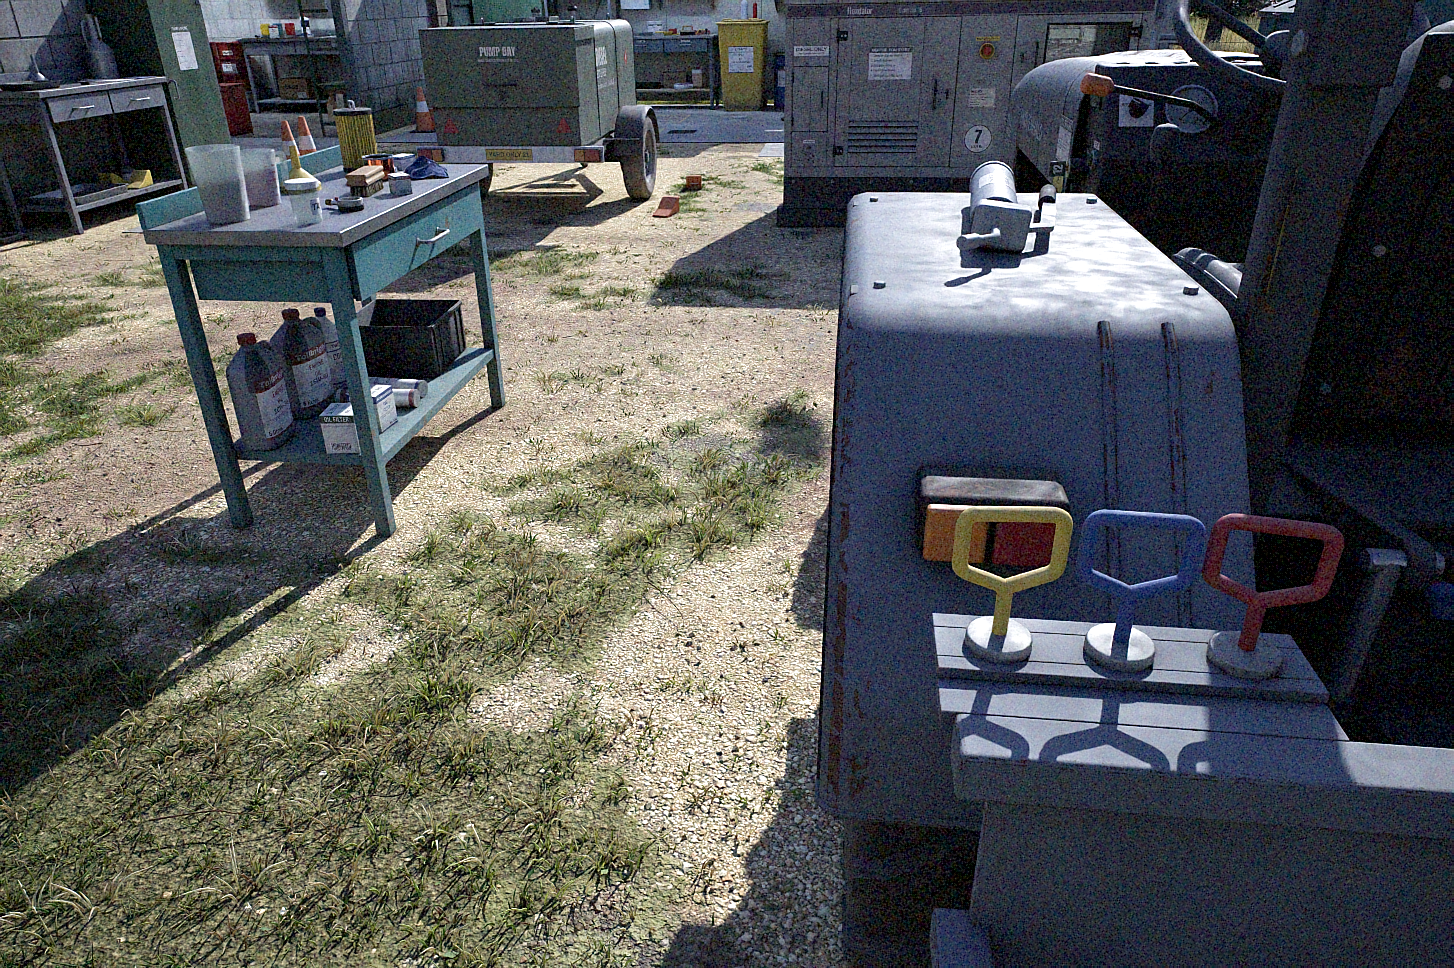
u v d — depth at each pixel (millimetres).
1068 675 599
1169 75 1726
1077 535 823
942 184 5785
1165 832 583
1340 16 736
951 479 816
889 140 5724
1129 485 830
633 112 6579
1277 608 1182
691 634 2189
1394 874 574
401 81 11102
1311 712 577
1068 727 569
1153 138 1252
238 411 2549
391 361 3067
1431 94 877
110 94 6368
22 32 6274
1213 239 1918
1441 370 1031
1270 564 1206
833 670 823
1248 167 1709
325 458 2585
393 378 2937
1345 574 1065
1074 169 1840
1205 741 556
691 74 12641
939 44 5455
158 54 6850
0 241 5963
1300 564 1133
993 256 1069
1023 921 631
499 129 5958
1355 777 529
